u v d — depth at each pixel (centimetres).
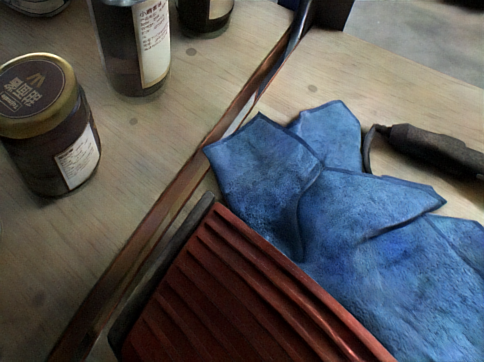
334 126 36.0
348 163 32.4
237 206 30.2
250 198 30.2
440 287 27.6
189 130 36.2
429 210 29.0
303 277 23.2
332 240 27.0
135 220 30.8
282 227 28.4
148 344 21.4
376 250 28.9
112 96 39.1
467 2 241.6
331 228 27.6
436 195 29.4
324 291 22.9
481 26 227.3
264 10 47.7
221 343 21.1
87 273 28.5
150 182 32.9
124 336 21.8
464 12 235.5
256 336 21.6
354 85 39.6
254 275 23.2
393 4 241.5
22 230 30.6
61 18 47.3
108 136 36.0
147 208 31.4
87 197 32.1
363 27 227.8
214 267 23.5
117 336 21.5
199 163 37.1
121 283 45.4
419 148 33.1
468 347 26.0
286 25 45.8
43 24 46.6
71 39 44.8
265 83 59.8
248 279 22.8
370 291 25.5
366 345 21.4
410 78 40.2
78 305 27.3
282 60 49.4
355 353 21.5
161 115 37.4
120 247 29.5
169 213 50.8
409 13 235.6
